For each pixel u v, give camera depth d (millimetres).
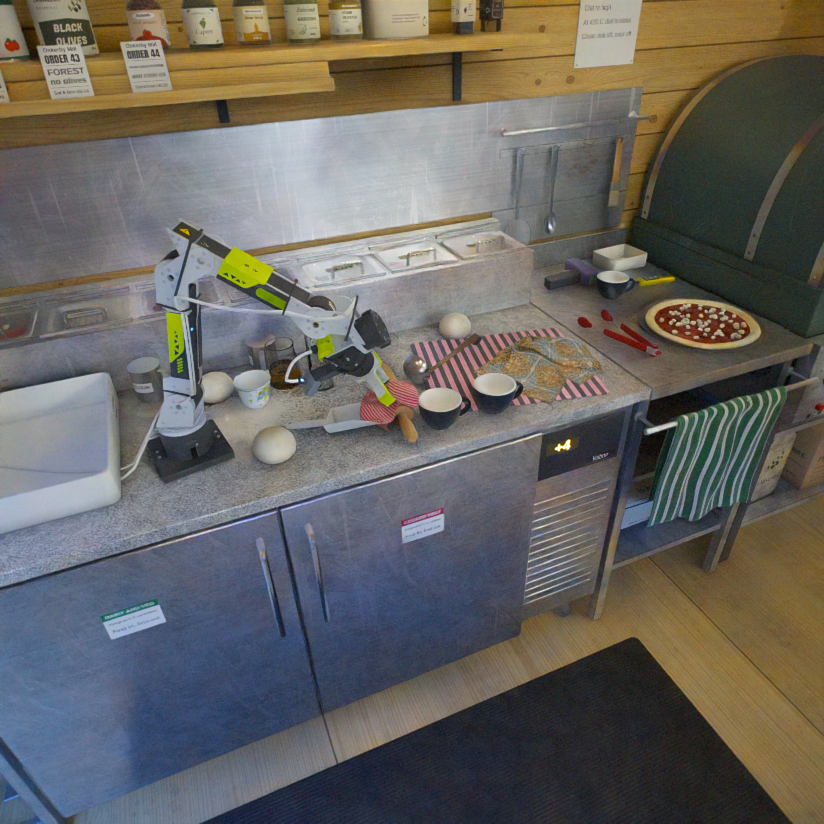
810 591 2020
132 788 1430
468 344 1564
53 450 1271
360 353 1119
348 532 1268
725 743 1624
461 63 1633
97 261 1543
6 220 1423
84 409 1397
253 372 1395
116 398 1398
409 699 1750
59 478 1196
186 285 1018
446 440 1270
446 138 1727
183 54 1217
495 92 1720
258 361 1482
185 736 1406
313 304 1050
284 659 1401
